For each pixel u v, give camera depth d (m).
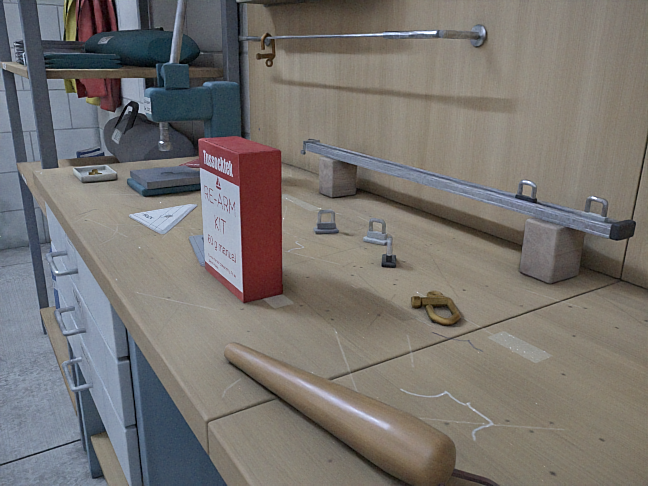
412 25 0.970
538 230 0.706
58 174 1.271
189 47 1.698
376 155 1.112
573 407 0.461
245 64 1.589
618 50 0.679
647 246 0.687
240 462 0.393
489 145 0.869
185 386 0.481
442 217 0.983
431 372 0.508
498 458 0.401
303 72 1.293
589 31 0.706
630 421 0.445
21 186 2.138
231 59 1.578
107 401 0.951
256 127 1.544
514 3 0.792
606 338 0.575
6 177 3.210
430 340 0.565
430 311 0.608
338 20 1.148
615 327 0.599
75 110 3.308
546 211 0.709
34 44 1.314
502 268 0.759
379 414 0.384
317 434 0.423
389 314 0.619
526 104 0.801
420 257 0.794
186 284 0.689
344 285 0.694
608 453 0.408
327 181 1.106
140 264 0.750
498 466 0.394
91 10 2.639
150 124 1.838
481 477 0.365
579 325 0.602
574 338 0.574
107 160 2.177
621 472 0.390
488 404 0.463
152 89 1.084
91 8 2.640
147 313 0.612
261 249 0.632
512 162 0.838
